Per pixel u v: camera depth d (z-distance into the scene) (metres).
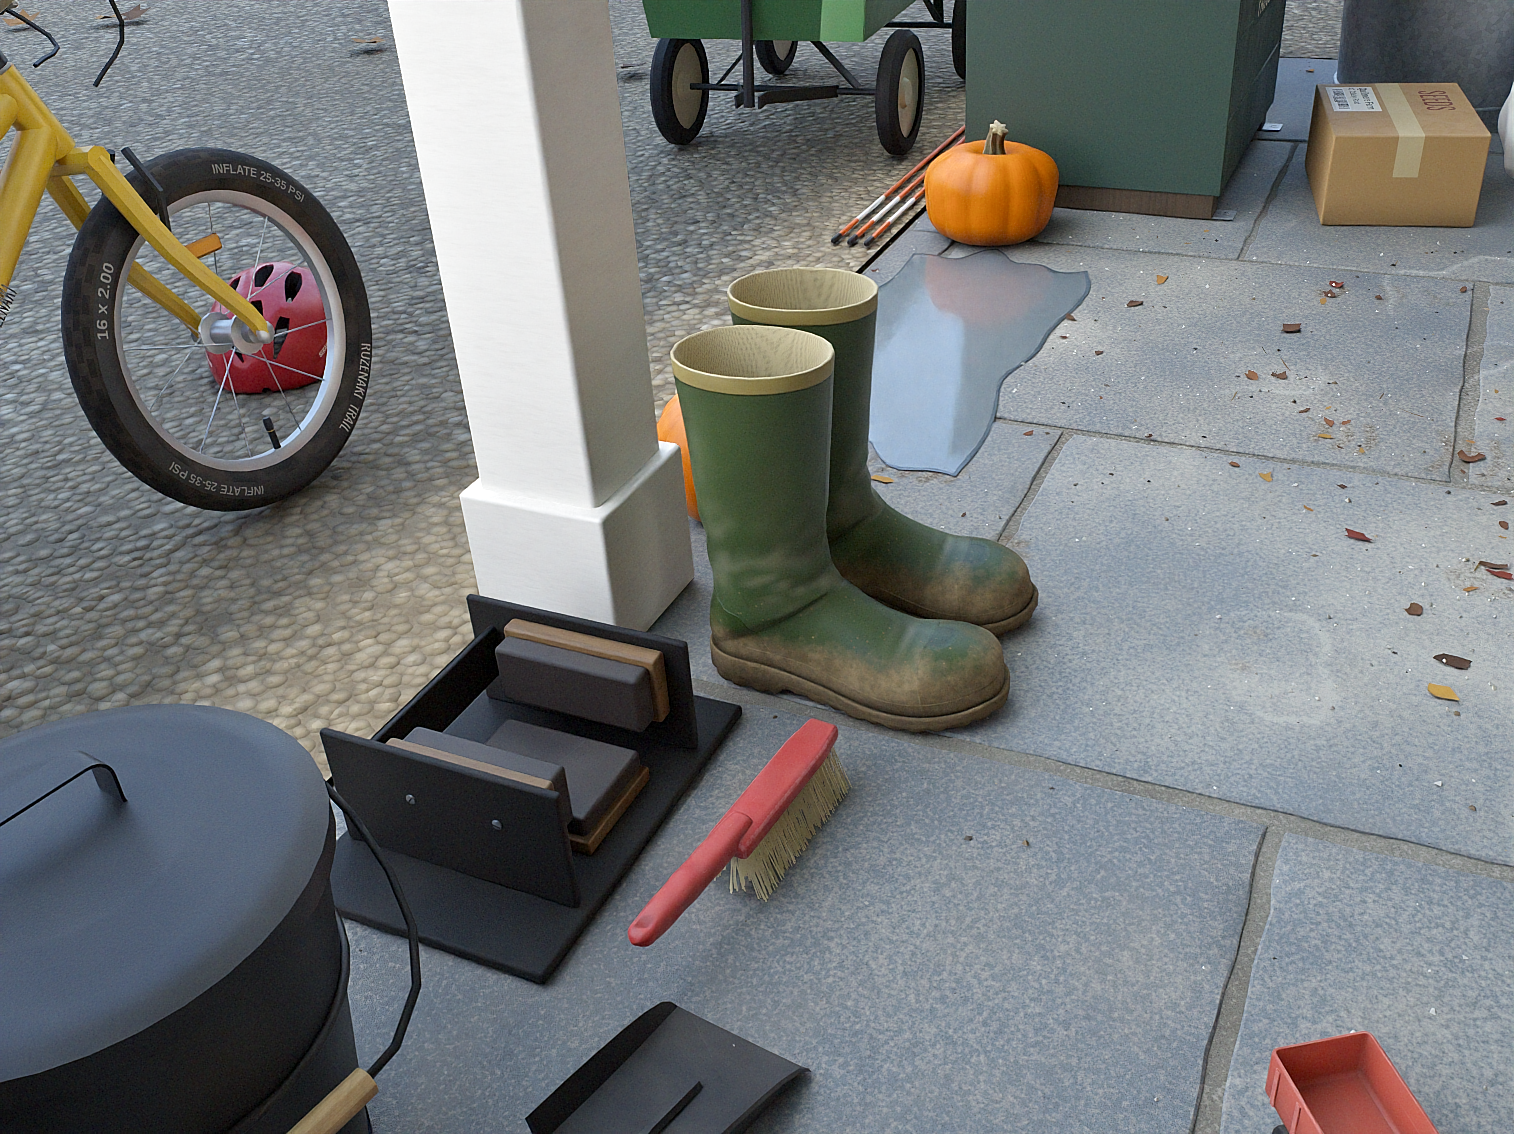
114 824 0.757
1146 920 1.069
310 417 1.729
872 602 1.287
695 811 1.202
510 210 1.181
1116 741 1.242
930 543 1.388
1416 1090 0.932
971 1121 0.934
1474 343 1.865
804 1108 0.950
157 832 0.754
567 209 1.184
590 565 1.332
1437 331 1.894
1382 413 1.713
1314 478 1.596
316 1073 0.803
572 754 1.201
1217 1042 0.977
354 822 0.872
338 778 1.143
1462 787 1.166
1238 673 1.312
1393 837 1.126
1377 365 1.822
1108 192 2.343
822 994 1.030
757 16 2.507
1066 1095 0.946
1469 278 2.037
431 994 1.053
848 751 1.254
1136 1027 0.988
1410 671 1.297
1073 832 1.151
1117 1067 0.961
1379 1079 0.878
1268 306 1.999
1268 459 1.645
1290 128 2.678
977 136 2.383
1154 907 1.079
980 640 1.269
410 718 1.183
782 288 1.350
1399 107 2.268
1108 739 1.245
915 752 1.247
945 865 1.130
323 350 1.988
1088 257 2.199
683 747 1.252
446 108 1.156
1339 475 1.598
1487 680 1.280
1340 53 2.735
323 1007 0.799
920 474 1.661
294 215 1.671
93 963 0.687
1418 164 2.164
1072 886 1.102
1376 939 1.039
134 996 0.676
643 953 1.073
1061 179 2.360
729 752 1.263
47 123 1.405
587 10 1.159
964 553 1.384
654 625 1.435
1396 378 1.788
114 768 0.802
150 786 0.786
